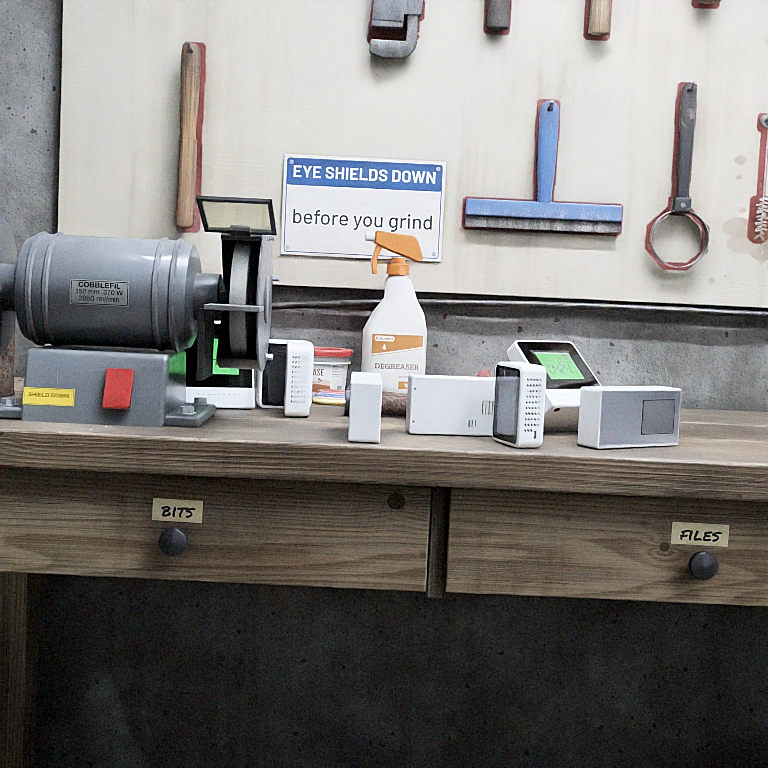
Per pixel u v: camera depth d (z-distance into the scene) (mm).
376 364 1952
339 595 2109
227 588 2106
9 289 1538
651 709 2129
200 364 1462
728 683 2127
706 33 2019
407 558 1475
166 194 2032
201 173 2029
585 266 2047
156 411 1496
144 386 1500
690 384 2085
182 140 1988
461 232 2041
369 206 2032
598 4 1982
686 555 1478
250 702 2122
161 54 2014
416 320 1959
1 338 1541
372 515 1471
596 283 2050
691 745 2135
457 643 2117
